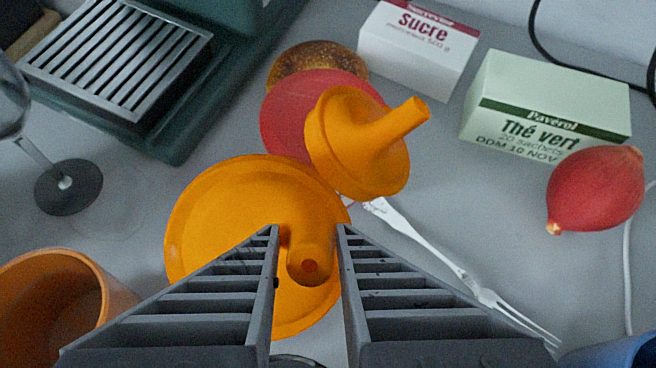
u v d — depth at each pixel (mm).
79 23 396
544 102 377
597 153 354
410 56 428
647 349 299
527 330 80
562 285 369
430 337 87
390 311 87
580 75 395
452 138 436
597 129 370
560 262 379
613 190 337
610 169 341
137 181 392
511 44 506
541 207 404
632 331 354
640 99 476
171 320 83
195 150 411
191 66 390
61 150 403
